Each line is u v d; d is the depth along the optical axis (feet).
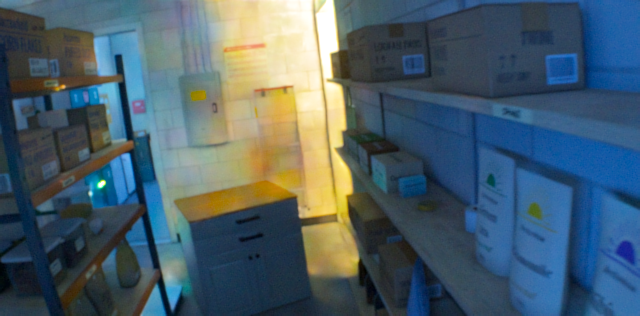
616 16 1.888
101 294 6.200
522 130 3.027
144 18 13.637
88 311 5.635
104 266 13.279
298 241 10.188
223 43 14.065
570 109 1.473
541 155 2.812
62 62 6.017
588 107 1.477
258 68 14.322
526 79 2.044
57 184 4.820
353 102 9.720
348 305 9.887
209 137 14.161
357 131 7.345
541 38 2.011
